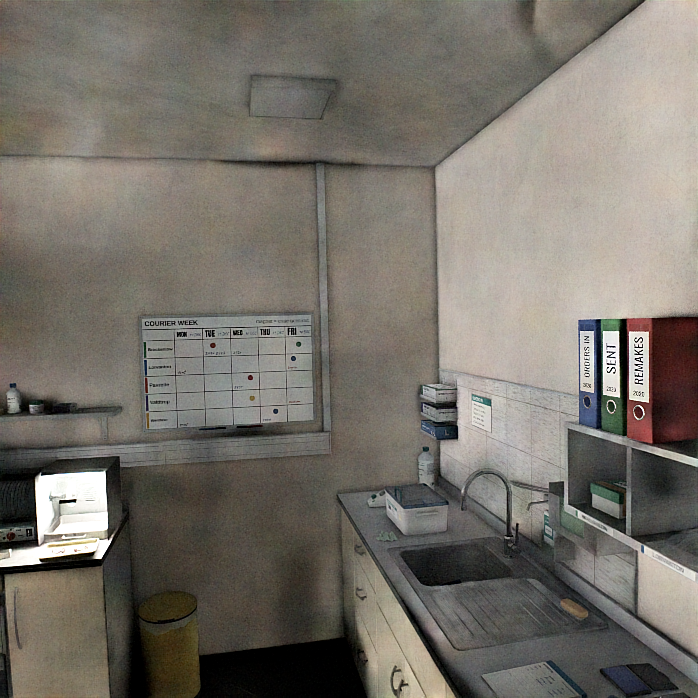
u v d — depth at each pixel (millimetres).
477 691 1380
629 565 1634
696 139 1354
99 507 2722
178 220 2868
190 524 2931
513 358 2314
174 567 2922
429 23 1609
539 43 1736
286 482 3023
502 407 2409
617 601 1690
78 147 2615
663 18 1438
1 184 2698
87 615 2265
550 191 2001
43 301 2754
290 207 2978
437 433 2876
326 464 3063
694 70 1349
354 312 3066
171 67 1841
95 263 2796
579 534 1691
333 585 3094
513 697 1339
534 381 2155
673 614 1473
